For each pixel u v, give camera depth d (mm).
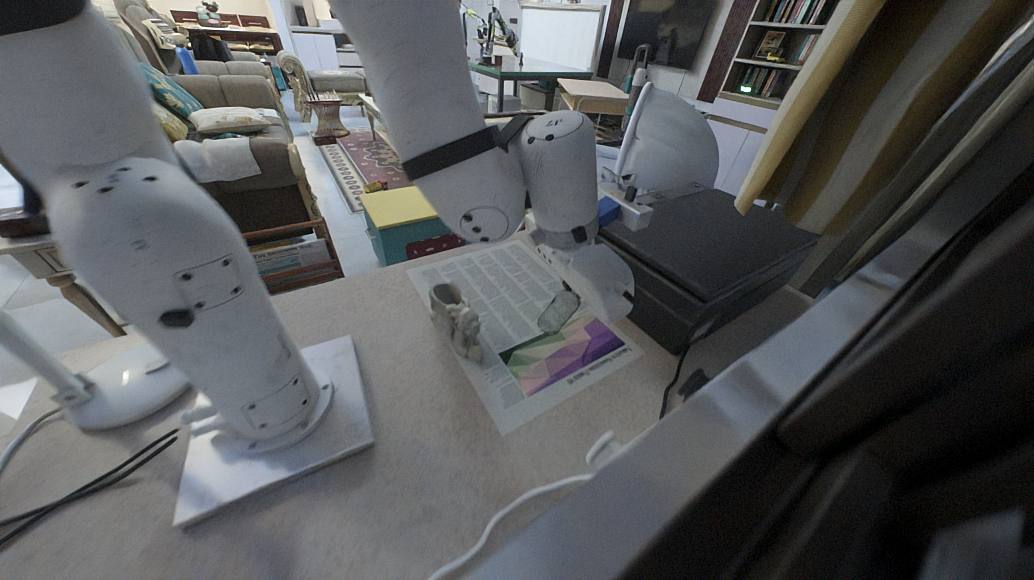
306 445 398
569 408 481
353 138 3678
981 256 151
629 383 522
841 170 375
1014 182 441
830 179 384
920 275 422
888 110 332
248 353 318
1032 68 1304
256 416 363
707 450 244
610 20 3744
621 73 3831
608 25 3783
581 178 311
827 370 285
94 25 186
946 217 517
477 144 232
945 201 513
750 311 684
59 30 172
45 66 171
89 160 202
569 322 619
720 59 2968
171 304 252
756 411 273
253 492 359
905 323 165
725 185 2924
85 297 1143
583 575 184
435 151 231
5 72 164
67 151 192
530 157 301
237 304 292
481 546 344
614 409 485
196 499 348
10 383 1208
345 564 329
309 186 1632
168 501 358
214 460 378
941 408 159
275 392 361
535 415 468
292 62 3654
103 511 347
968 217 500
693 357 575
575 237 353
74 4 173
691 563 174
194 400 448
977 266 138
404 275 691
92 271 216
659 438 249
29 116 176
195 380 313
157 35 2633
